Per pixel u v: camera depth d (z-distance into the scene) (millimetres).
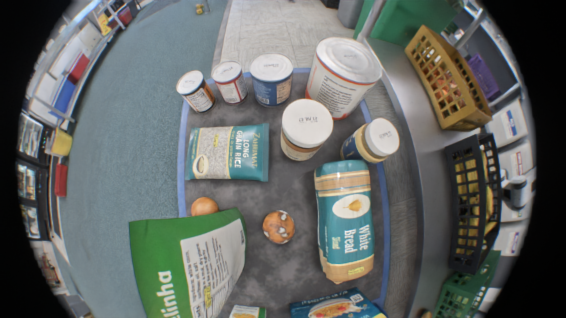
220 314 306
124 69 806
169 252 105
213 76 340
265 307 317
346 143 363
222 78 337
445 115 403
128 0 964
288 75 327
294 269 345
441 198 340
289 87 384
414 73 451
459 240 264
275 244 360
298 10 876
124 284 456
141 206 575
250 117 432
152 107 690
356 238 255
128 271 486
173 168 615
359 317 194
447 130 394
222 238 214
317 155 407
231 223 273
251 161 370
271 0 930
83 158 636
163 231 106
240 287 332
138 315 399
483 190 184
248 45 766
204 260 149
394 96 431
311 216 375
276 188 390
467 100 229
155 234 96
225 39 789
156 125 663
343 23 815
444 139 385
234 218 303
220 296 163
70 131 716
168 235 111
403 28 455
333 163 294
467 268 161
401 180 594
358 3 582
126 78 772
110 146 647
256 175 371
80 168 618
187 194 387
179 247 119
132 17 1181
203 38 805
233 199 385
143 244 80
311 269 344
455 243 271
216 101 446
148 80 741
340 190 279
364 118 431
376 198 380
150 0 1327
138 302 434
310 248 357
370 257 247
